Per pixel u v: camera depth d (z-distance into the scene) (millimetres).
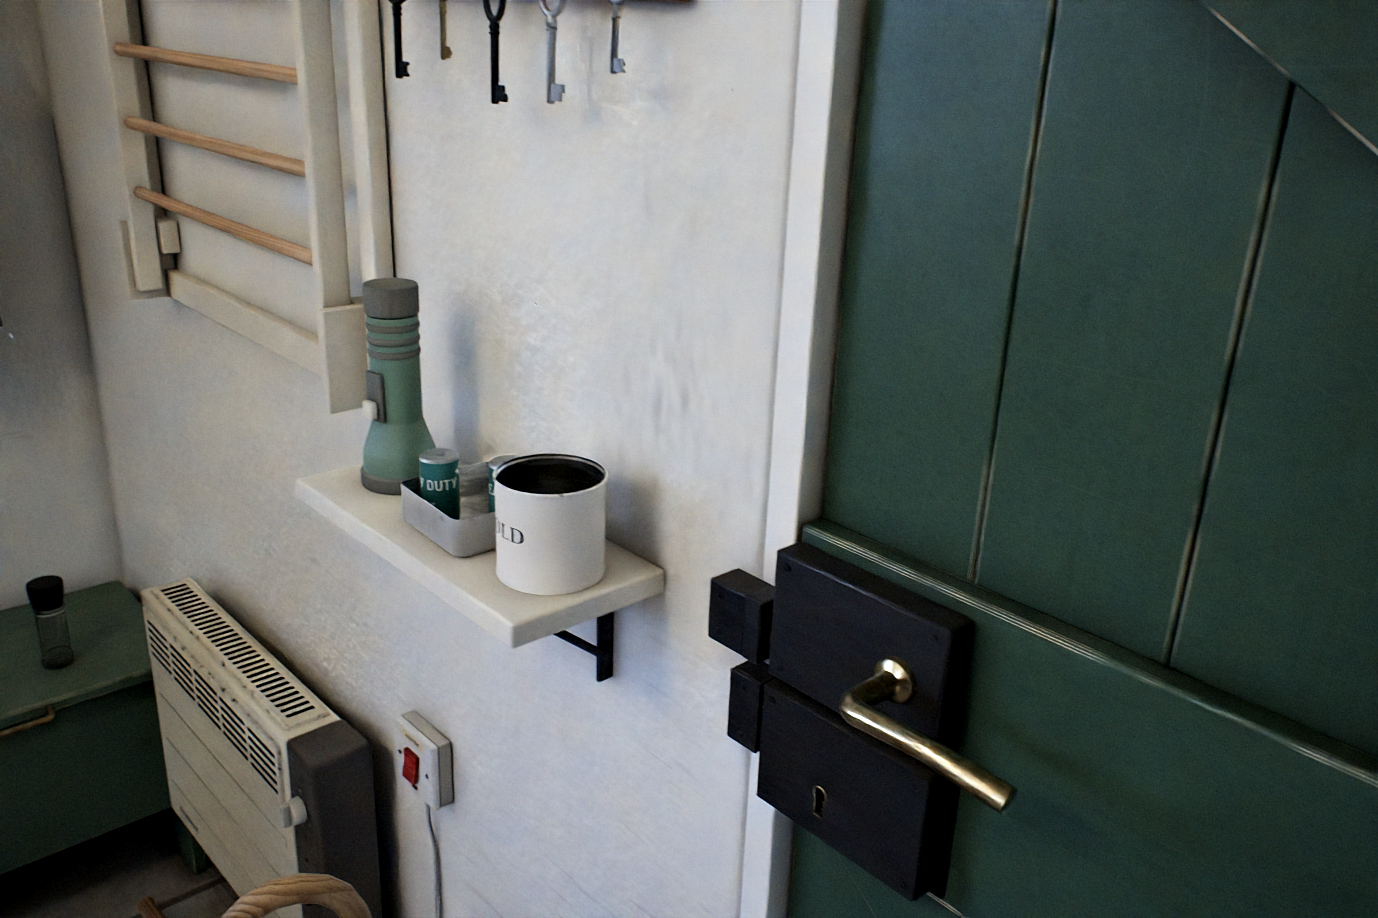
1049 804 713
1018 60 646
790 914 962
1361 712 585
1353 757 581
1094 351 650
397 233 1160
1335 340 556
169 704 1773
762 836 932
